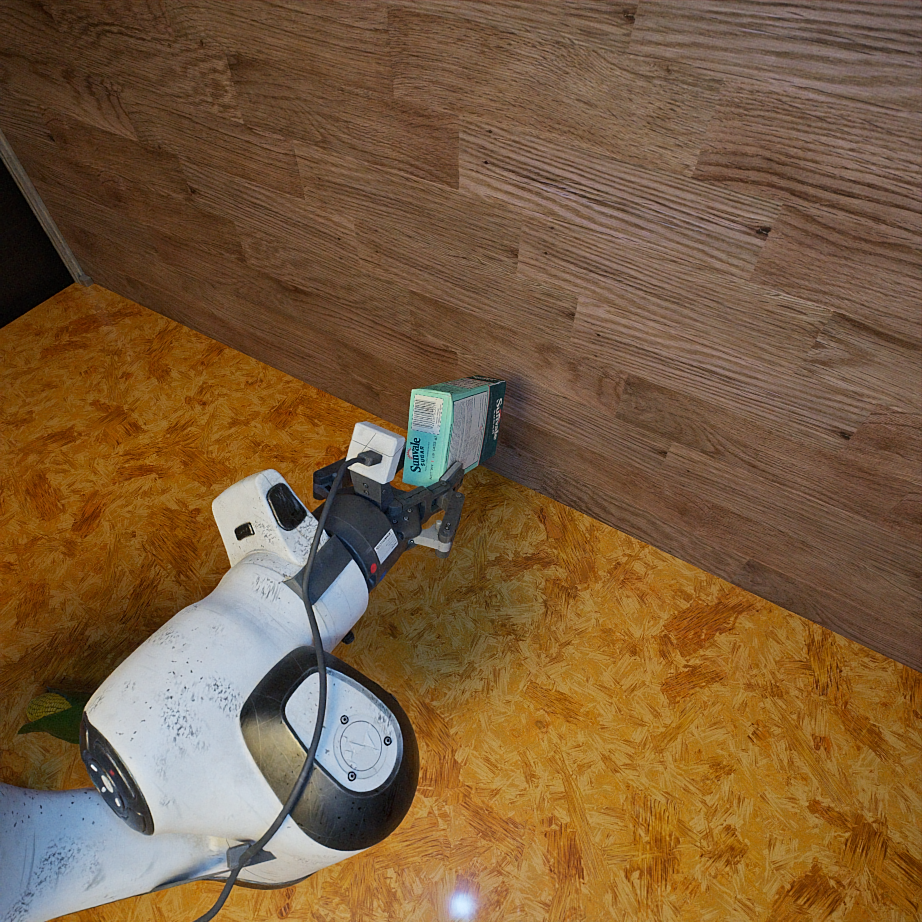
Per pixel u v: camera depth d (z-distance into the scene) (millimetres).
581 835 698
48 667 812
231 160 814
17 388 1125
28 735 760
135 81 803
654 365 686
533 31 508
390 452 432
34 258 1257
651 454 789
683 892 666
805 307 551
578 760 746
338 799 307
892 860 685
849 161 457
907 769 742
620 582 892
